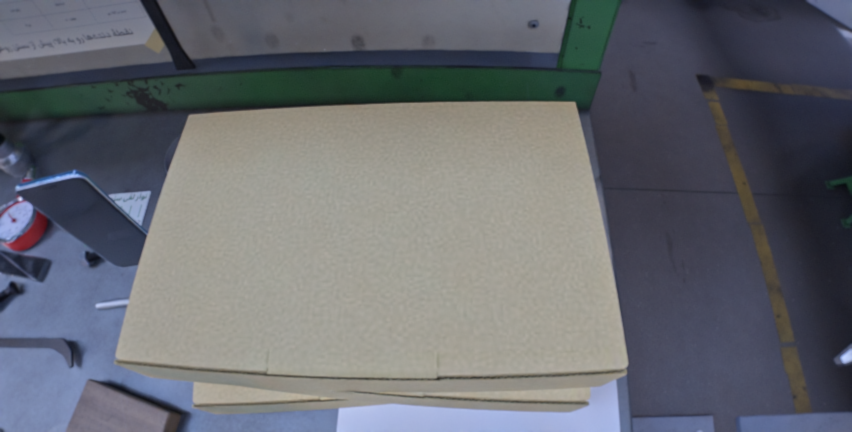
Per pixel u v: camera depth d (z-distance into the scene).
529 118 0.335
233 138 0.338
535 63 0.494
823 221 1.404
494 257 0.281
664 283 1.329
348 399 0.328
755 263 1.342
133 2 0.388
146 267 0.286
